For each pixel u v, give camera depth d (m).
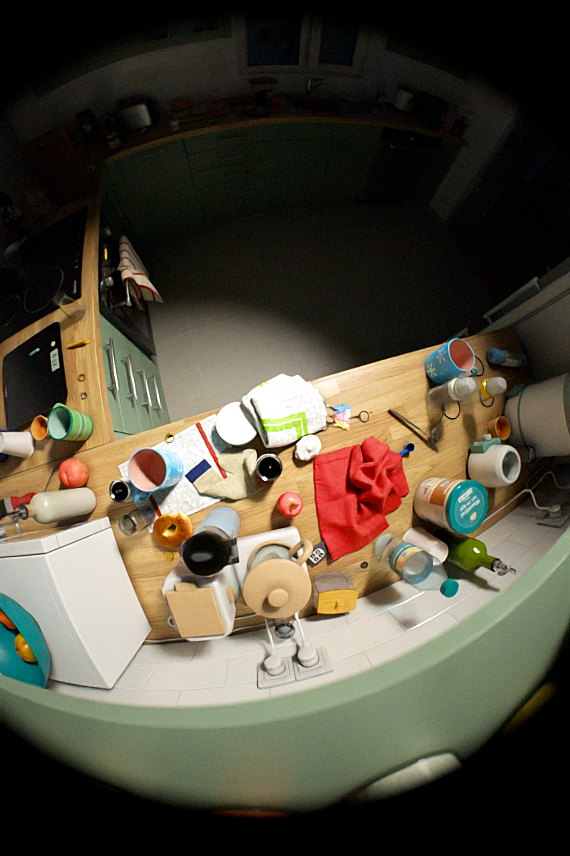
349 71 0.851
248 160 1.279
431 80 0.779
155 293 1.137
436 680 0.078
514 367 0.695
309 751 0.070
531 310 0.625
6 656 0.247
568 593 0.081
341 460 0.644
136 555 0.605
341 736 0.073
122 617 0.472
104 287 0.835
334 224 1.863
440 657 0.082
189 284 1.752
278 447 0.655
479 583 0.412
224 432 0.618
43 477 0.637
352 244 1.823
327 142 1.209
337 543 0.607
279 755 0.070
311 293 1.734
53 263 0.767
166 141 0.964
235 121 0.958
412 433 0.659
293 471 0.645
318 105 1.129
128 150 0.931
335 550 0.597
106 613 0.430
